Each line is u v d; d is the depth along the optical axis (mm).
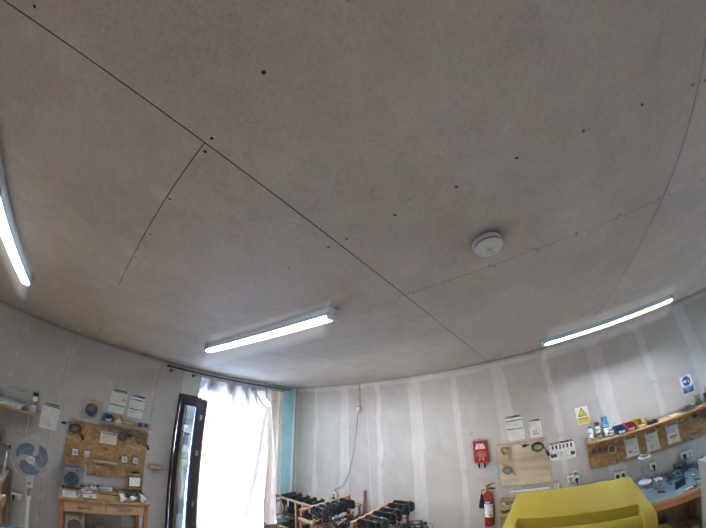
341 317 1413
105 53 296
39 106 329
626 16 205
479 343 2050
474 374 2960
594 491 872
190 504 1946
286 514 2748
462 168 579
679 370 1377
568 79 351
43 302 1425
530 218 719
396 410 3394
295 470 3901
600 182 560
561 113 418
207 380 3195
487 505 2024
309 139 523
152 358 2898
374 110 466
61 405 1772
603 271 1017
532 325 1712
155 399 2722
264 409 3483
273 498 2766
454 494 2377
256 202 679
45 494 1195
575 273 1030
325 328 1575
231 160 557
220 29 315
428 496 2538
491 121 465
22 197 540
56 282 1100
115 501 1547
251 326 1566
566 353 2339
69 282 1095
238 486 2783
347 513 2730
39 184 515
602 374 1973
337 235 808
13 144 377
